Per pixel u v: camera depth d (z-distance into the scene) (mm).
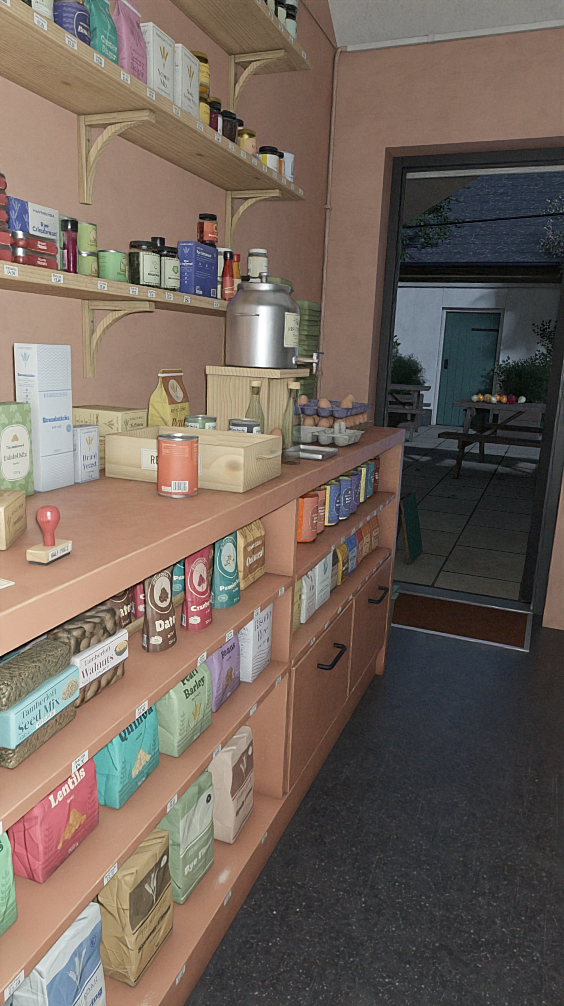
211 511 1108
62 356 1194
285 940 1429
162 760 1171
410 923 1486
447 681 2590
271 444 1370
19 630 693
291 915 1493
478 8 2718
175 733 1168
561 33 2690
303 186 2833
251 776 1560
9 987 760
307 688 1692
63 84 1346
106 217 1669
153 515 1066
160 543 933
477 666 2726
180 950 1218
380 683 2551
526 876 1635
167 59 1510
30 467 1155
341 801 1875
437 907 1532
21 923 835
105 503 1130
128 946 1127
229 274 1919
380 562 2351
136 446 1311
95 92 1382
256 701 1382
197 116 1648
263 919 1479
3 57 1229
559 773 2047
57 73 1291
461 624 3130
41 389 1155
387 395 3407
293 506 1473
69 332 1594
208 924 1277
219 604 1303
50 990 949
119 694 973
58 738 860
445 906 1536
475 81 2833
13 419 1101
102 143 1522
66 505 1105
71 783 937
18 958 788
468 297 10965
